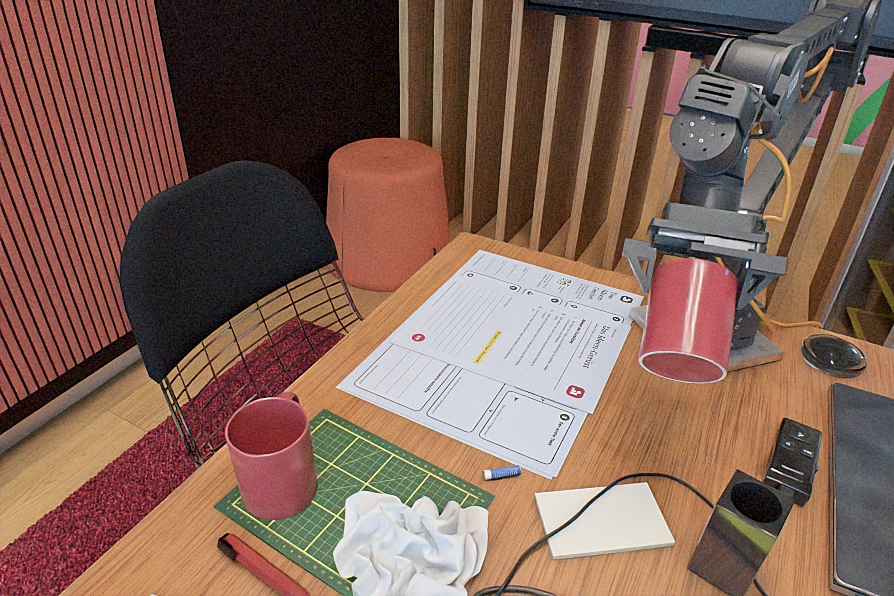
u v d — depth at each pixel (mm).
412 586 521
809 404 779
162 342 913
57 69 1363
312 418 741
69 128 1425
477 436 722
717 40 1835
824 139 1978
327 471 670
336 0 2152
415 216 2216
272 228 1115
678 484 668
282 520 615
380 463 682
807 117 834
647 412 763
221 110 1834
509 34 2456
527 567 582
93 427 1709
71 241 1514
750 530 511
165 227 931
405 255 2265
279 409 634
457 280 1008
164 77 1621
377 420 741
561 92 2246
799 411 768
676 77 4216
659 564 586
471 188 2571
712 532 540
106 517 1444
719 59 577
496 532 614
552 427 737
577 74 2367
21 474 1557
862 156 2102
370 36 2393
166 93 1641
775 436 731
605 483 668
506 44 2458
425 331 890
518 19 2134
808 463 667
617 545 596
